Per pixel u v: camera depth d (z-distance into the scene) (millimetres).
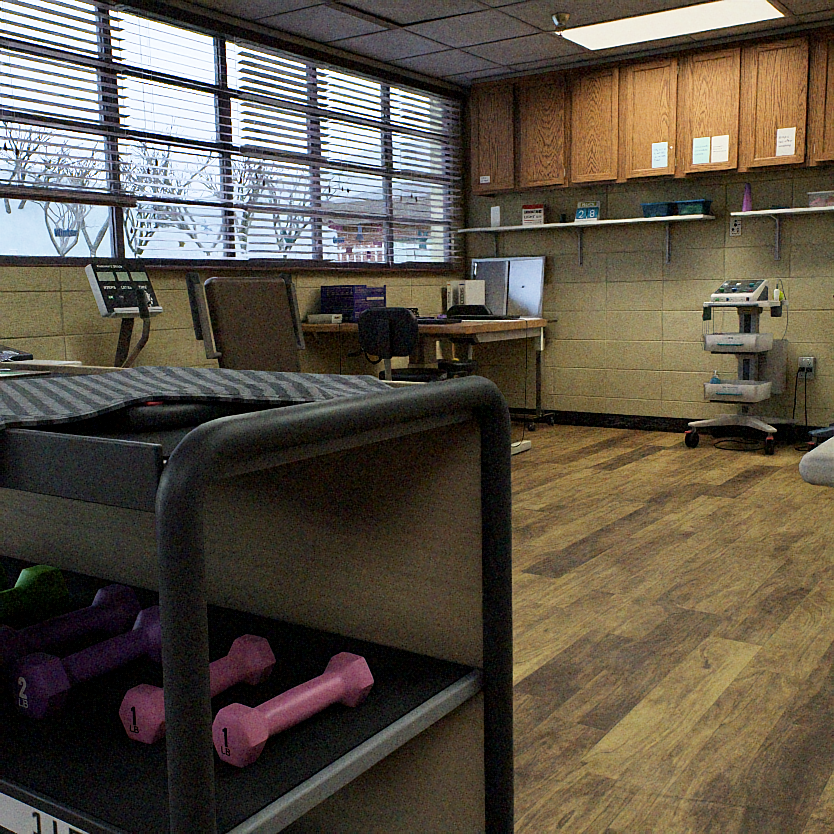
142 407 688
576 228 6737
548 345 7049
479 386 829
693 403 6492
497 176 6766
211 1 4895
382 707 832
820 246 5933
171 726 577
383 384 934
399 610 971
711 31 5662
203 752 582
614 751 2125
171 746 579
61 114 4344
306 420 643
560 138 6459
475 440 896
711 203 6270
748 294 5748
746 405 5994
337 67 5941
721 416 6263
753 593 3176
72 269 4500
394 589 972
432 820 979
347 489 991
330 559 1016
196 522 565
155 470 570
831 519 4134
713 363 6384
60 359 4474
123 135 4648
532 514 4311
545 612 3023
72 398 886
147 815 671
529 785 1987
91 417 679
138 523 1186
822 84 5527
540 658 2654
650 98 6094
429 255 6842
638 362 6676
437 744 964
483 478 882
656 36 5758
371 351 5264
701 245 6338
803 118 5602
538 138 6556
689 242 6379
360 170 6166
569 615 2992
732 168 5856
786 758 2086
